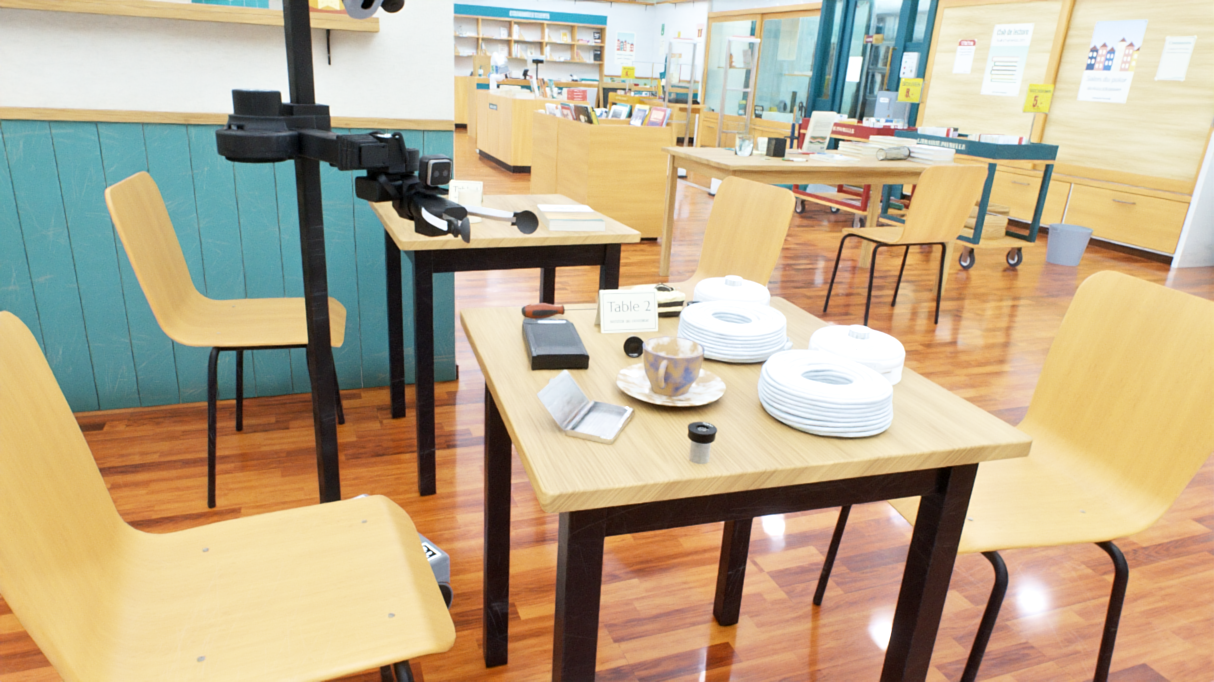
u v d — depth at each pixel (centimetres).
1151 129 585.2
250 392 270.3
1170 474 135.1
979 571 196.7
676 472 85.3
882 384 98.7
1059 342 162.4
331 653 96.4
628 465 86.2
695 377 102.4
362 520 124.0
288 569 111.6
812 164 395.2
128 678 89.9
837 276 486.4
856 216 628.0
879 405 95.1
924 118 790.2
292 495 213.2
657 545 200.0
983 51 717.1
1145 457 140.0
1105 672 137.3
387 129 256.9
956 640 171.6
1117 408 147.0
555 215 212.6
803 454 91.0
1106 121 617.4
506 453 140.8
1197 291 499.8
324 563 113.3
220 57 234.9
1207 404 131.5
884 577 192.2
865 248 509.0
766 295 139.1
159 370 257.6
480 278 436.9
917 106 793.9
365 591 107.9
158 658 94.1
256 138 129.9
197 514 202.1
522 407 99.3
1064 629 177.1
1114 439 146.4
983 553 130.0
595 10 1444.1
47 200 230.8
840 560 198.0
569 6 1425.5
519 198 253.2
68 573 89.7
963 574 195.1
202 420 253.0
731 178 266.3
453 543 196.0
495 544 146.7
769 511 96.2
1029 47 672.0
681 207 704.0
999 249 597.0
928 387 113.4
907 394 110.4
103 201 235.8
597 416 97.7
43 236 233.5
